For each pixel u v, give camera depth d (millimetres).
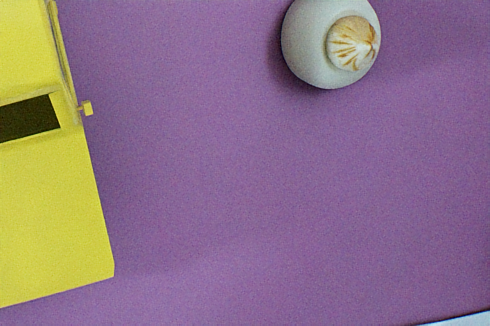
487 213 232
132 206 209
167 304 214
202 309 216
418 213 226
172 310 215
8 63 153
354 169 220
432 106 222
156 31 205
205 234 214
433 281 231
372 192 222
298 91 213
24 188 176
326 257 222
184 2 205
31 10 153
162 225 211
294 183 217
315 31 198
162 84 206
